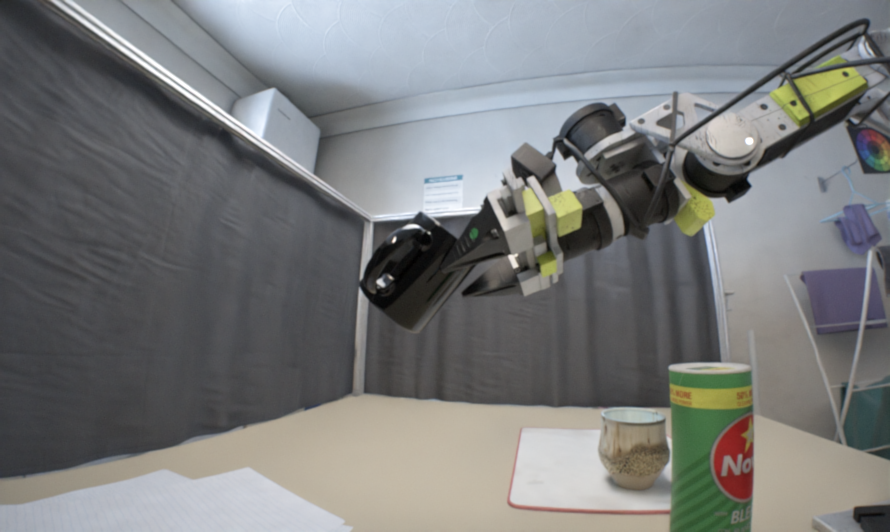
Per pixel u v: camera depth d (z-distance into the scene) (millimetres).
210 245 547
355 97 1754
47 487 227
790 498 271
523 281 326
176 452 409
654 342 827
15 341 250
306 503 330
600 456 391
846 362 1023
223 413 535
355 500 350
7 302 247
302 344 784
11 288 252
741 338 1178
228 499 311
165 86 432
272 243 699
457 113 1758
